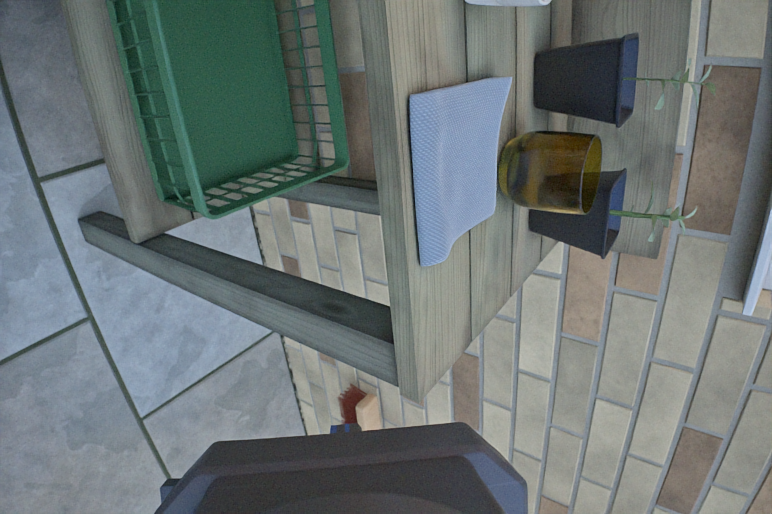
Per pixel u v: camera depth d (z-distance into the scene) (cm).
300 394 146.4
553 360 80.8
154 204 68.1
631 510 82.9
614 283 68.0
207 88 70.9
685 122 53.3
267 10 76.5
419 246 34.2
